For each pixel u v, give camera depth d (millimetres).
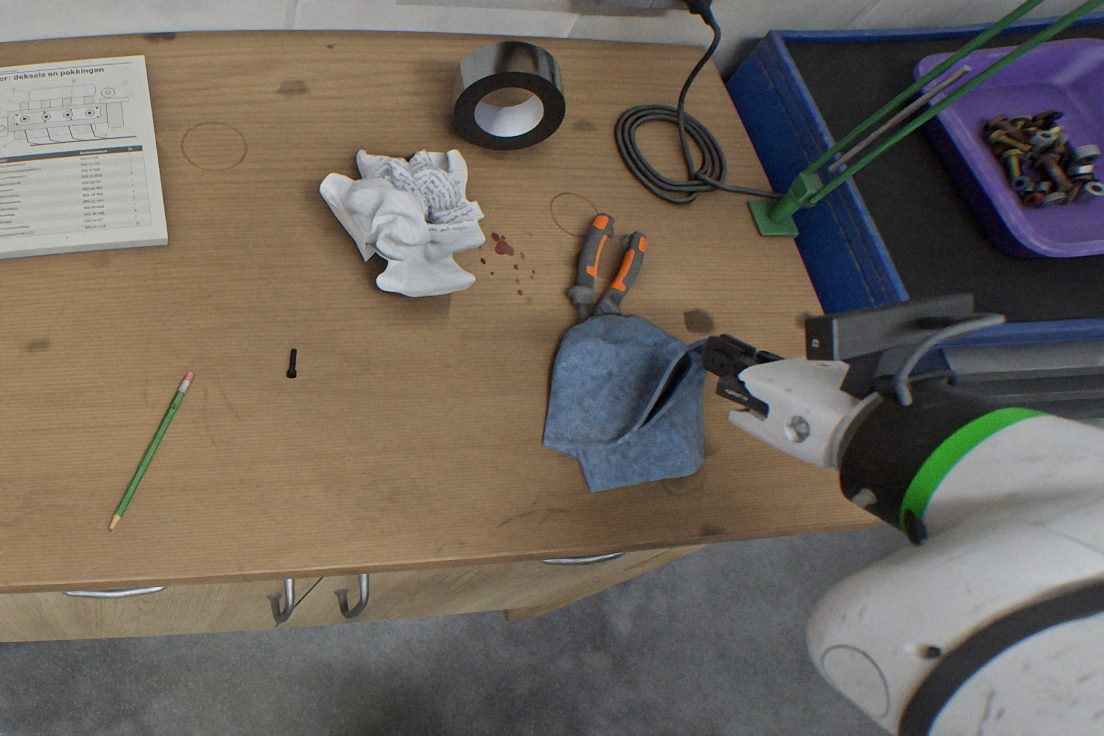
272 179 883
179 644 1599
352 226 817
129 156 882
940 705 336
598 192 875
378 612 1332
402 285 825
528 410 782
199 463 771
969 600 344
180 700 1562
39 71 931
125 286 839
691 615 1580
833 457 513
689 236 853
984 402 437
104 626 1303
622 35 961
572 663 1558
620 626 1579
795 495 743
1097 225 786
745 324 812
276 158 893
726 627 1567
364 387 794
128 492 756
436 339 811
